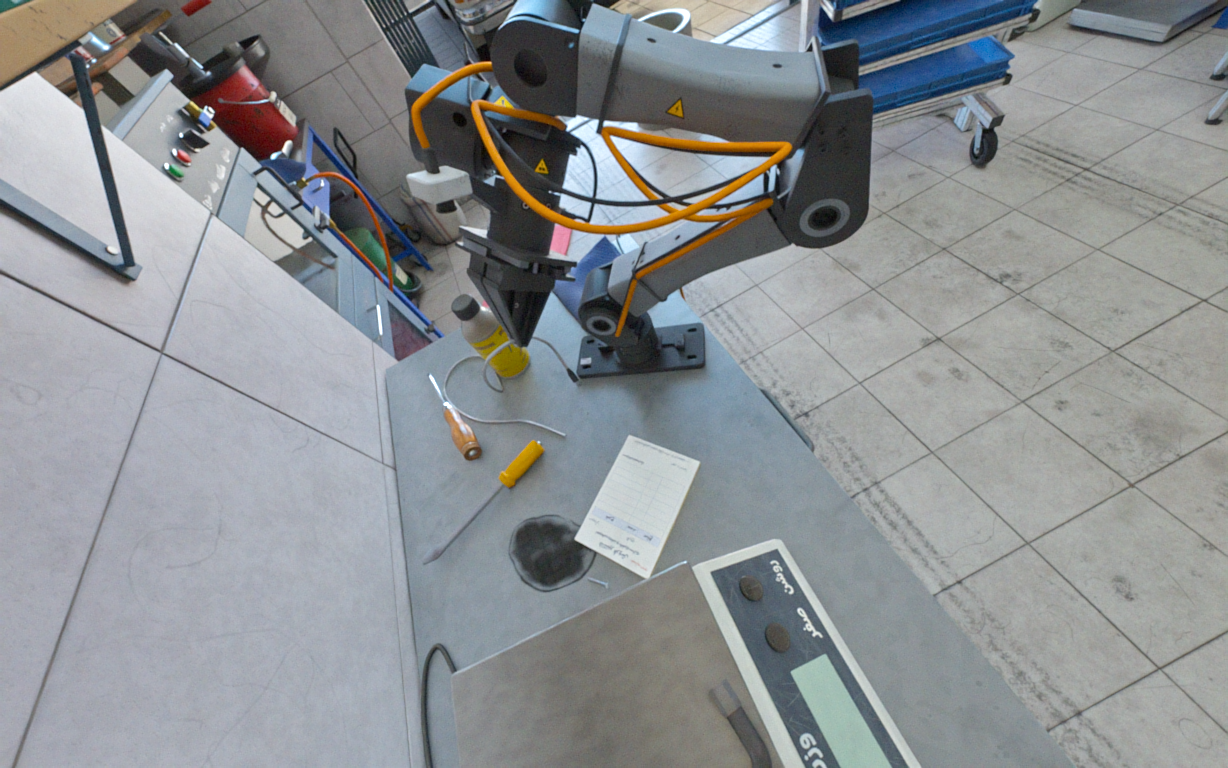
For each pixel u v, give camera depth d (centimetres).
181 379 40.9
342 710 38.6
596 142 268.3
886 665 37.1
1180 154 146.5
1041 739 32.3
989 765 32.4
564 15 29.6
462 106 33.5
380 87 220.1
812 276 165.6
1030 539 105.0
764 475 48.5
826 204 33.8
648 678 33.5
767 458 49.4
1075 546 101.9
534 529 53.3
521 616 48.4
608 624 36.3
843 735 31.8
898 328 143.9
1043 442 114.7
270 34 188.8
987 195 161.1
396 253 270.2
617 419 58.2
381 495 59.5
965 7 146.4
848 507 44.3
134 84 83.2
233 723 30.8
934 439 123.0
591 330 53.3
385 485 61.8
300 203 110.4
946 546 109.2
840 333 149.3
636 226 26.7
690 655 33.4
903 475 120.5
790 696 32.7
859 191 32.5
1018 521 107.5
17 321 31.3
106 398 34.1
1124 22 177.8
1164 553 96.7
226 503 38.6
